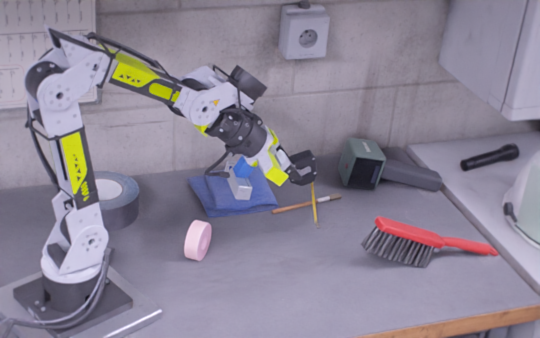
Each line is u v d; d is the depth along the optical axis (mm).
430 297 1606
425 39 1960
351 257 1692
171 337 1464
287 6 1794
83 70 1260
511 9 1724
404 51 1958
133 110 1814
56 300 1437
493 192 1935
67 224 1382
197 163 1928
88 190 1363
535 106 1773
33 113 1308
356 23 1882
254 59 1846
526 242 1780
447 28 1947
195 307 1533
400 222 1807
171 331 1477
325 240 1733
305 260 1672
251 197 1804
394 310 1567
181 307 1531
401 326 1532
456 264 1698
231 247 1690
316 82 1924
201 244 1652
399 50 1952
